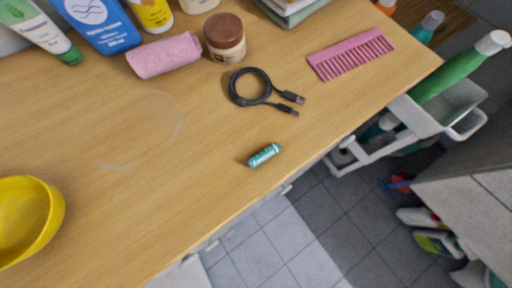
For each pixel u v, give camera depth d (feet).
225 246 3.402
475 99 1.657
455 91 1.743
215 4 1.295
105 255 0.845
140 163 0.973
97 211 0.901
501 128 2.238
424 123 1.583
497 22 2.558
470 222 2.083
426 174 2.421
